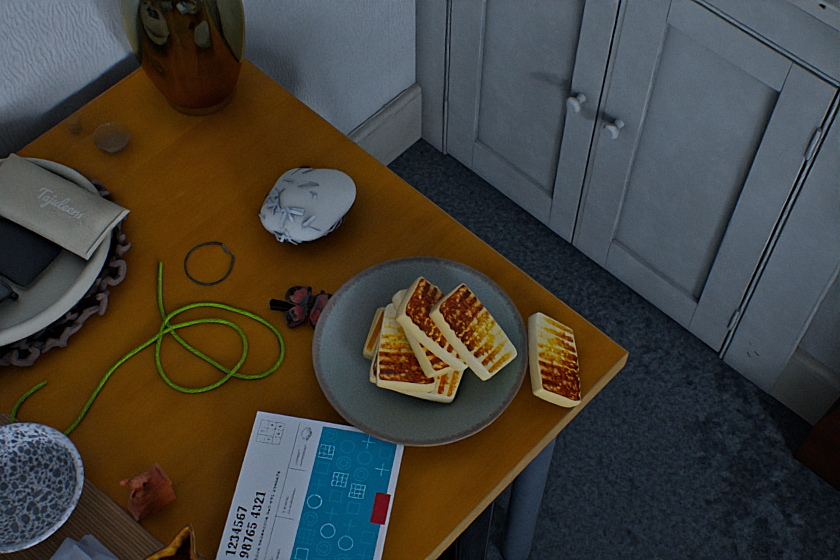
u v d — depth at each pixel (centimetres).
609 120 210.2
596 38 198.6
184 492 141.5
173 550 129.2
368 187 164.8
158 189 164.5
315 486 138.2
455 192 254.9
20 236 153.9
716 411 228.1
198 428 145.8
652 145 208.0
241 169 166.4
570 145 223.7
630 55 195.2
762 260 205.1
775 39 170.9
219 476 142.5
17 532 138.5
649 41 189.8
